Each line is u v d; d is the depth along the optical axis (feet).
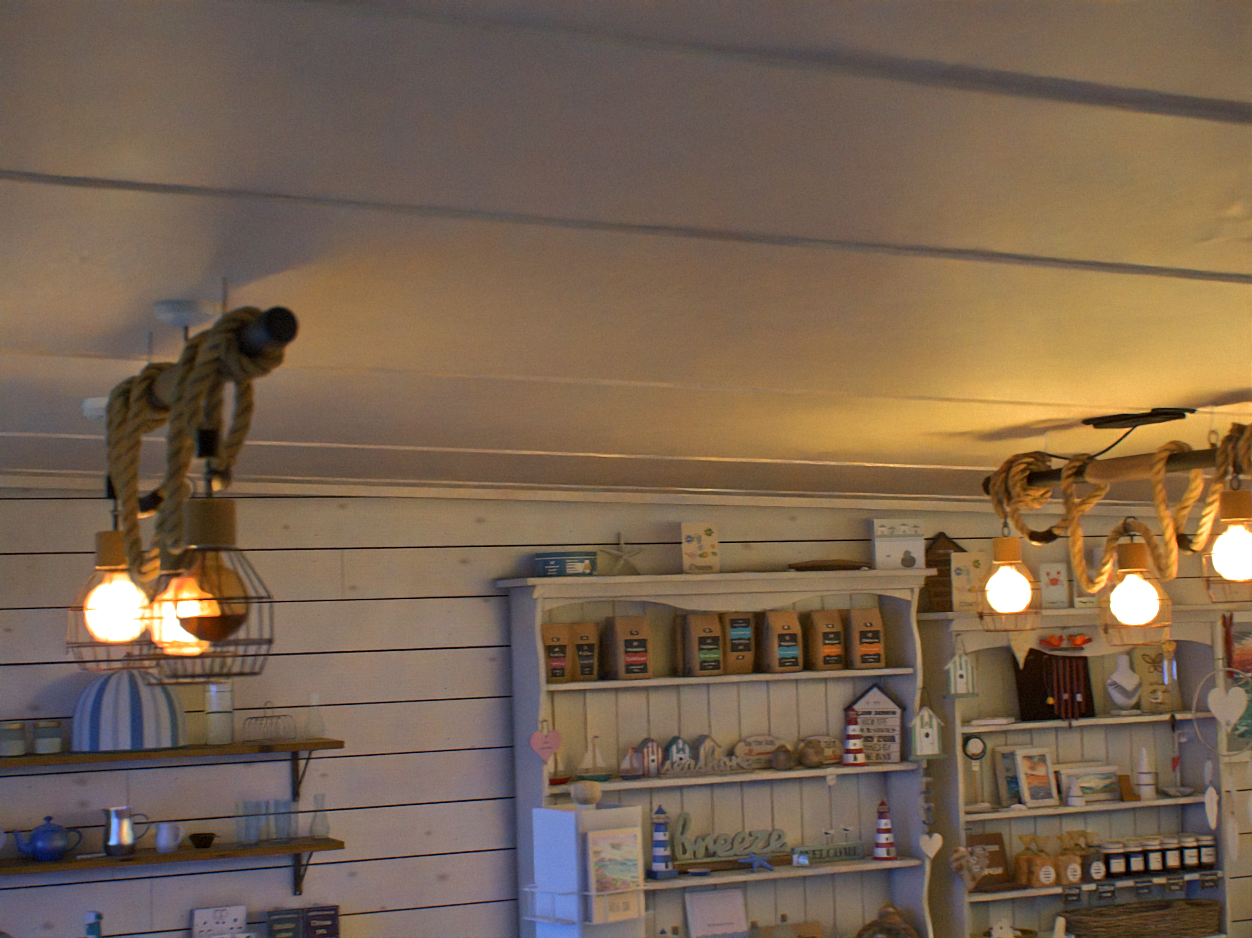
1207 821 23.048
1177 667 23.516
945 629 21.702
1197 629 22.901
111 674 18.285
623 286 8.800
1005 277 8.624
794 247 7.827
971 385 12.260
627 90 5.678
